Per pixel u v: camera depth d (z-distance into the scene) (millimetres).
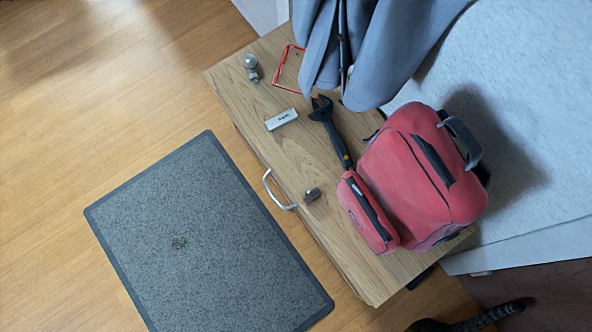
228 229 1497
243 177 1556
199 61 1715
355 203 874
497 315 1073
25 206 1546
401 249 1015
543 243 825
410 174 718
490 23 626
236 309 1414
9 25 1792
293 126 1119
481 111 769
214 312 1413
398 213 845
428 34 703
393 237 829
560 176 691
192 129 1624
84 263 1478
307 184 1070
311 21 743
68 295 1446
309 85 883
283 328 1392
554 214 764
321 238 1118
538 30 561
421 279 1415
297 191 1065
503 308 1053
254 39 1740
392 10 605
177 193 1542
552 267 874
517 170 781
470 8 642
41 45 1757
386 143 746
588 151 609
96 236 1502
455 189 663
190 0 1808
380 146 779
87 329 1411
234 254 1470
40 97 1682
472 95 764
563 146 646
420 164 688
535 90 628
